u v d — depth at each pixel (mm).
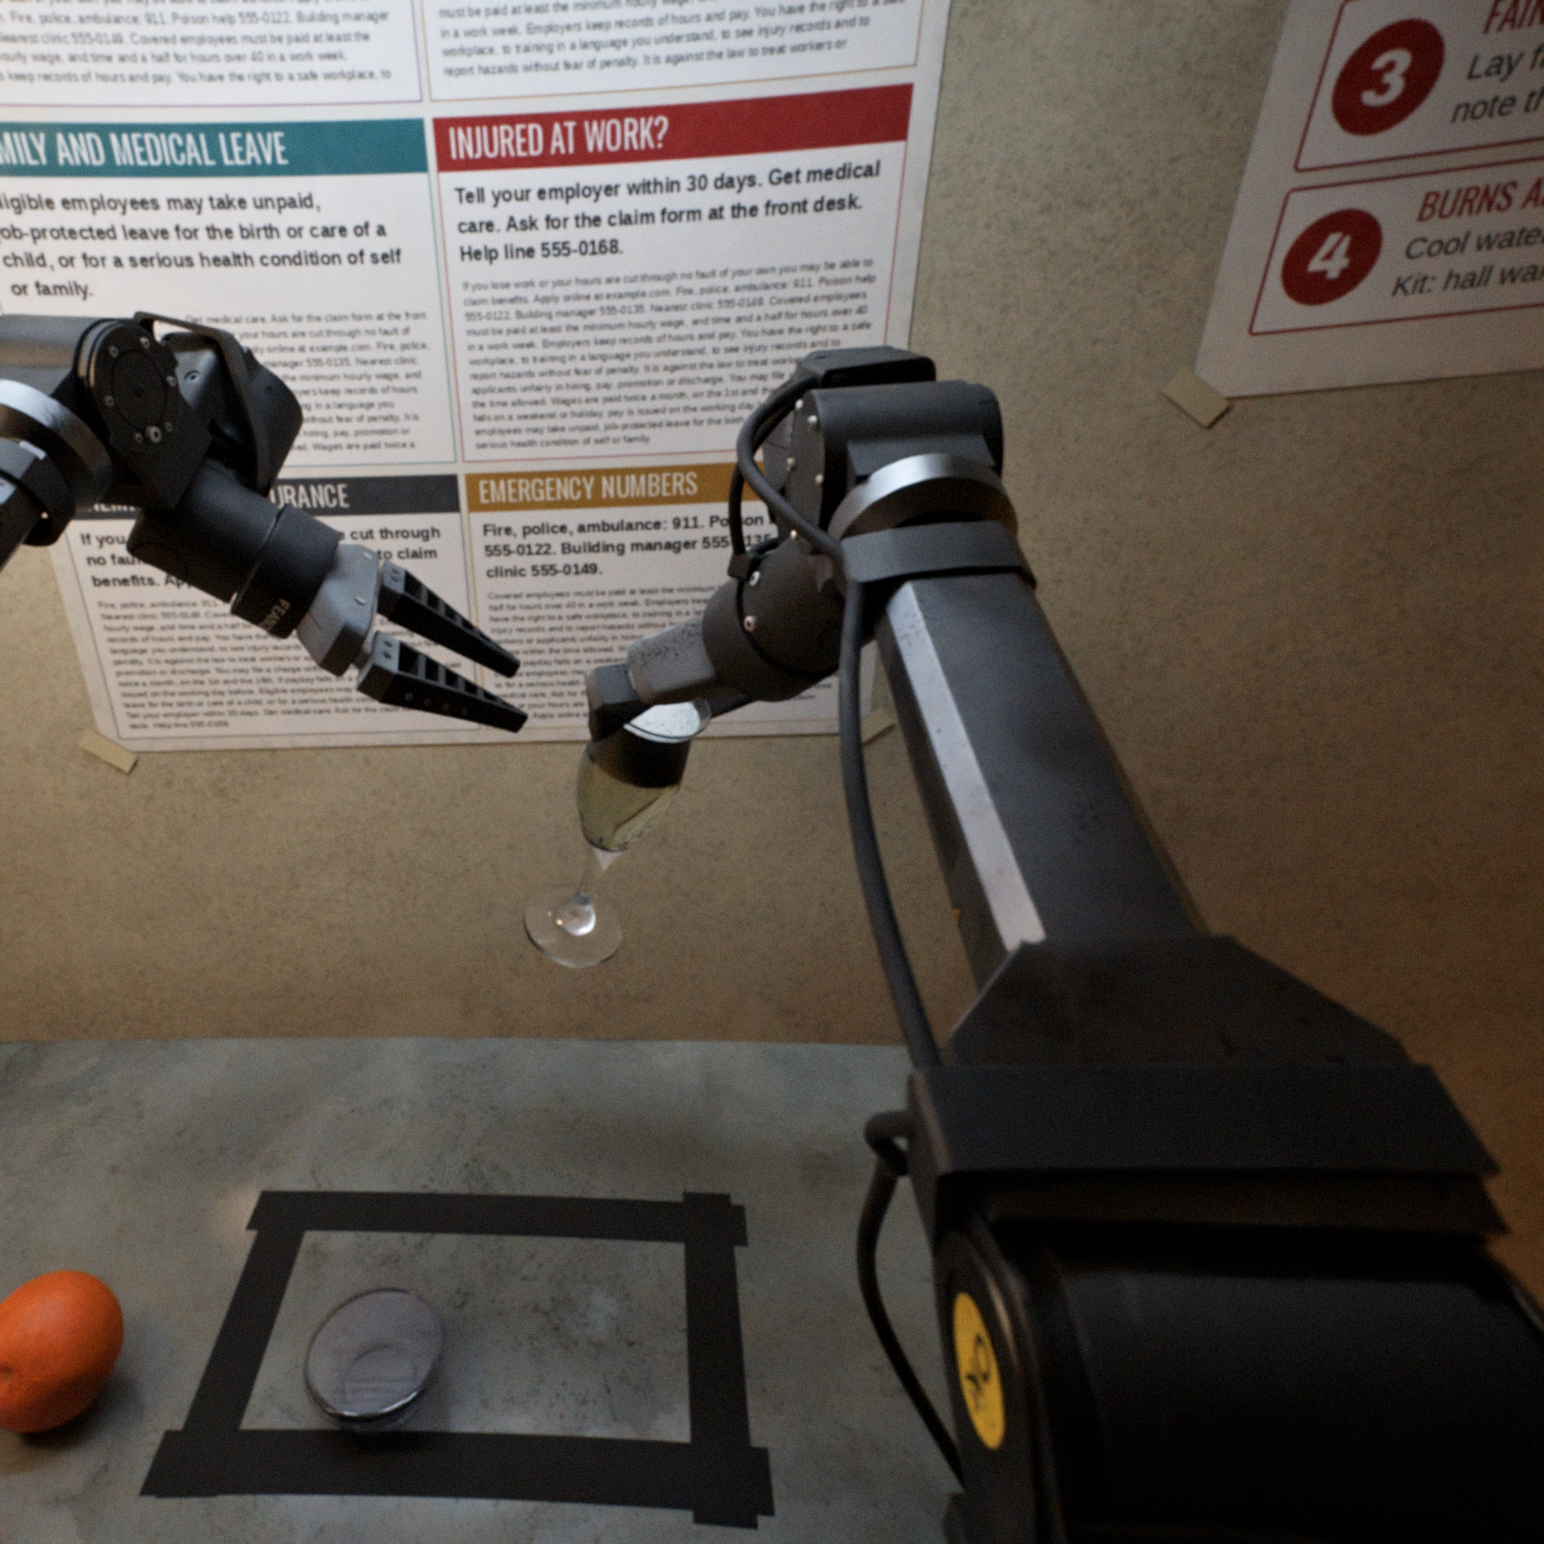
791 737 882
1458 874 917
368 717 884
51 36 697
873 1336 680
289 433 573
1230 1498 190
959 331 750
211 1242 761
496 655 634
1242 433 775
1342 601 824
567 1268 726
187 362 531
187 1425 655
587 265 736
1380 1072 219
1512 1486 189
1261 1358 194
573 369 764
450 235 731
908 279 736
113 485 502
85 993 1013
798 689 497
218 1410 661
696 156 709
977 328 749
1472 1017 974
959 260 732
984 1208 212
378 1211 773
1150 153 707
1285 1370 194
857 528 349
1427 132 703
